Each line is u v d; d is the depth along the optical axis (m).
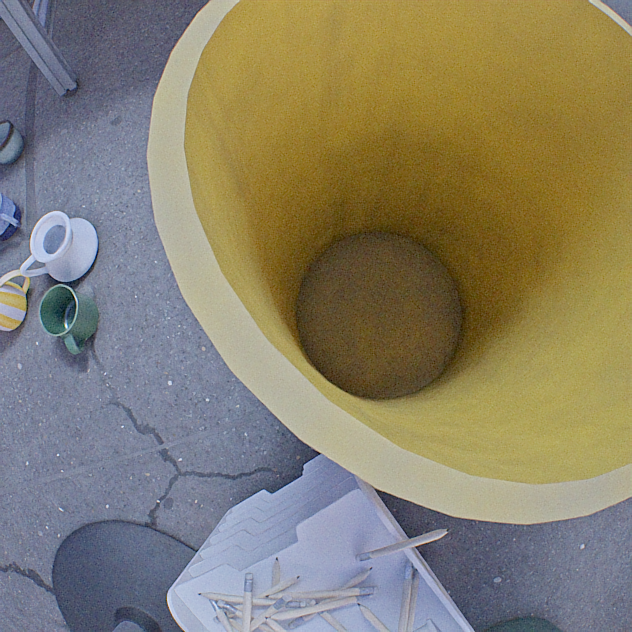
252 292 0.238
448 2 0.250
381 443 0.141
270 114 0.290
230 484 0.671
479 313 0.630
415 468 0.140
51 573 0.626
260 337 0.146
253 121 0.270
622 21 0.185
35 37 0.558
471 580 0.645
